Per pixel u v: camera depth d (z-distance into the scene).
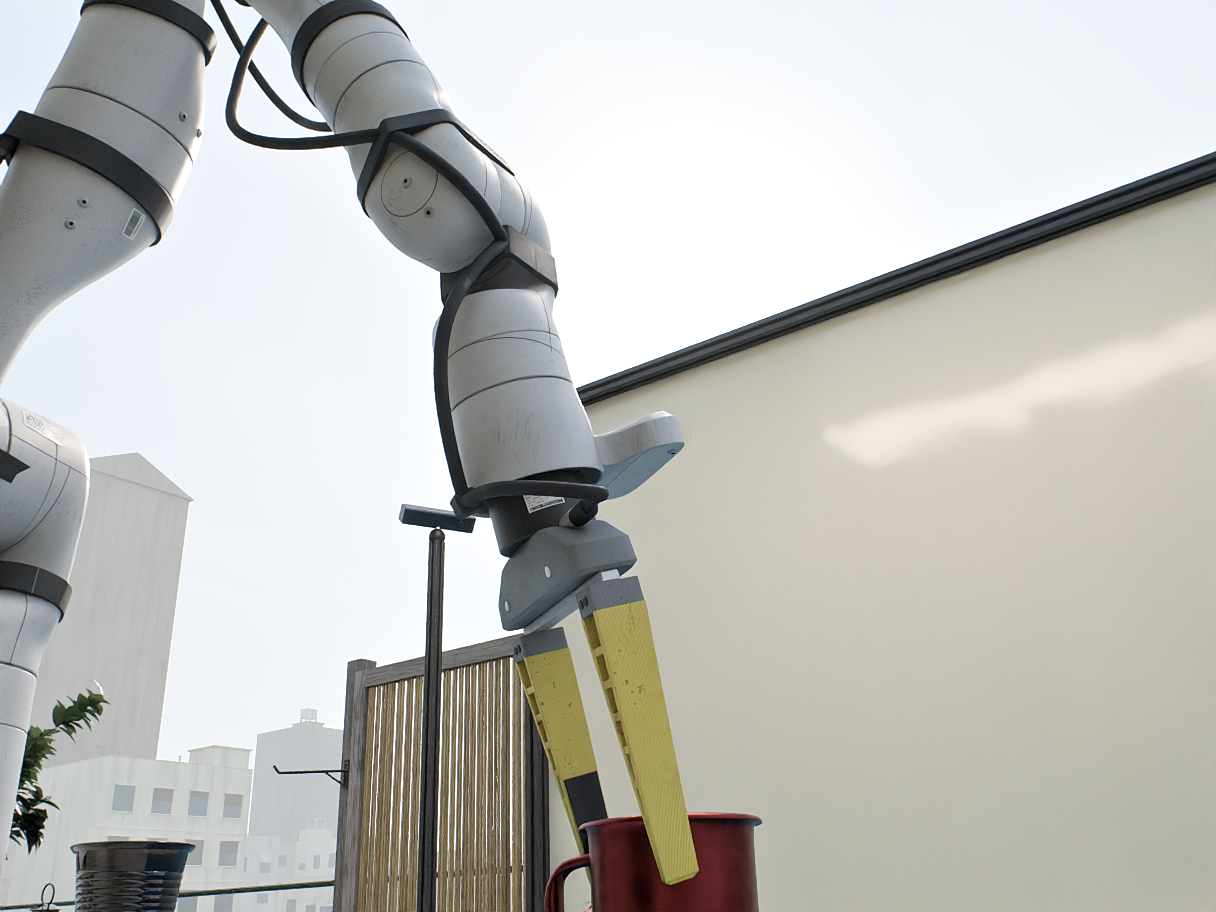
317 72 0.631
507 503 0.541
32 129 0.609
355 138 0.584
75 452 0.628
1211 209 1.483
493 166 0.587
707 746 1.686
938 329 1.674
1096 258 1.559
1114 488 1.445
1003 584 1.493
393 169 0.572
